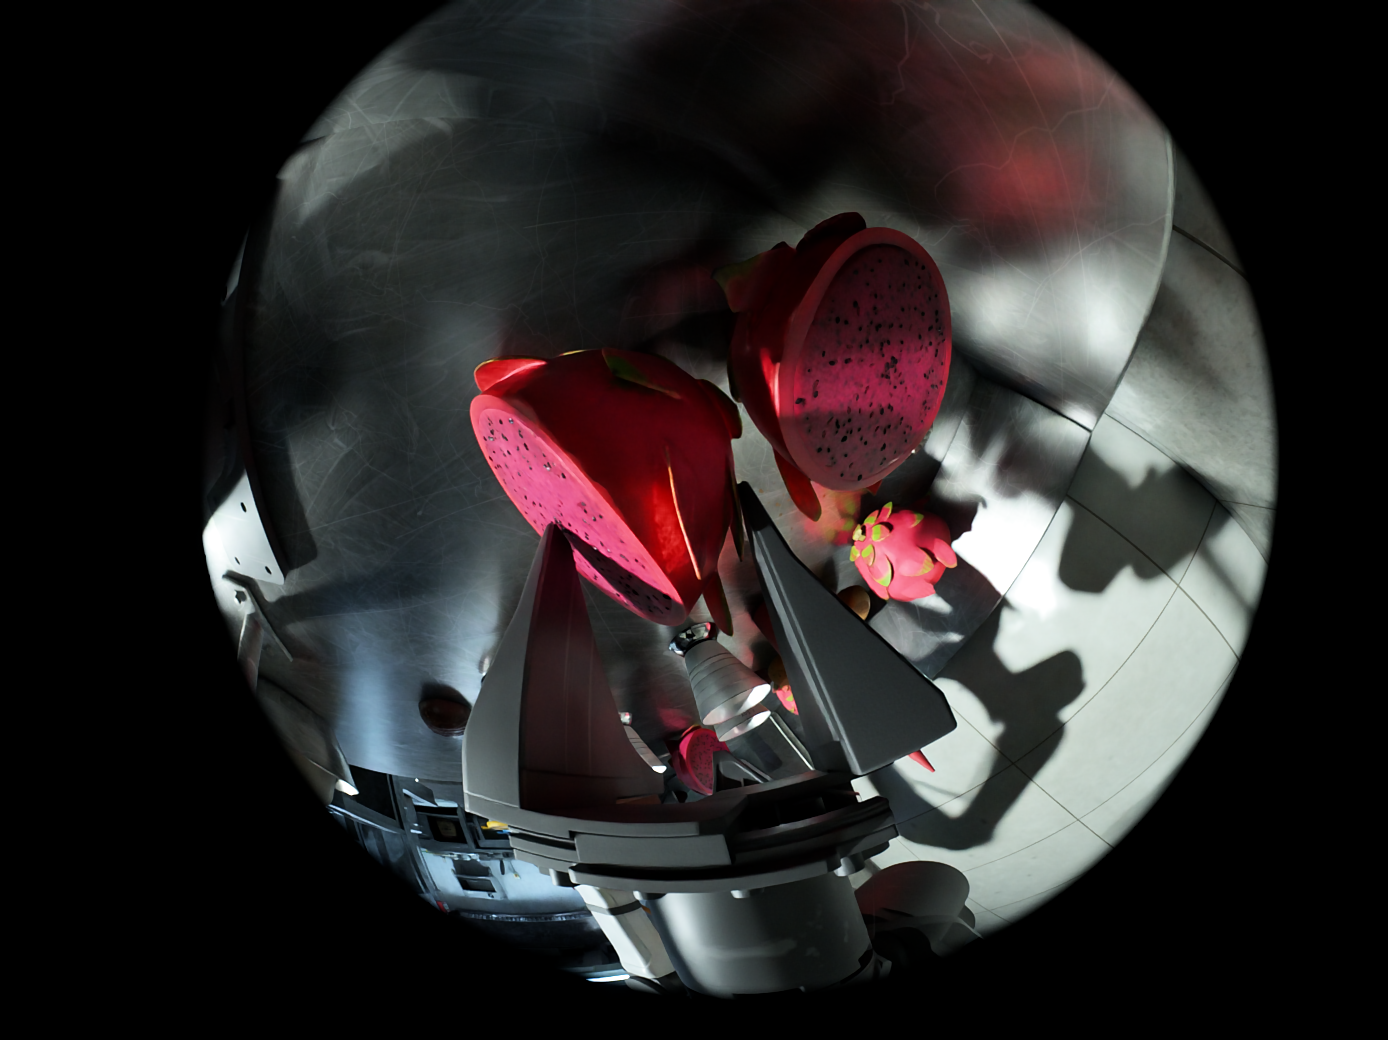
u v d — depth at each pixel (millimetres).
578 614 90
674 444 77
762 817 61
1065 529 247
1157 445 150
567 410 64
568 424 63
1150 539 153
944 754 297
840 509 273
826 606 65
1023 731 220
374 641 101
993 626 300
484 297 90
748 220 126
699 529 73
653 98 54
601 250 105
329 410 63
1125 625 158
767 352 87
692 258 124
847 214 90
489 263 85
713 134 72
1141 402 124
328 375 58
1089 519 224
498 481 123
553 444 60
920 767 317
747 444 187
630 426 71
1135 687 114
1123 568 178
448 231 69
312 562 66
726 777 187
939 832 236
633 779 79
